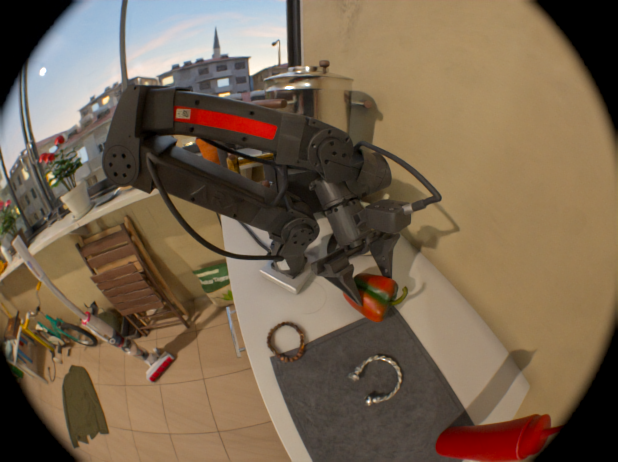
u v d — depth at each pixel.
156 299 0.805
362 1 0.232
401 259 0.401
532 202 0.145
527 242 0.163
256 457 0.452
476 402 0.137
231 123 0.171
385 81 0.335
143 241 0.785
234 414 0.641
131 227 0.689
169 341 0.921
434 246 0.369
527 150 0.131
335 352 0.256
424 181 0.166
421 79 0.254
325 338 0.276
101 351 0.692
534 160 0.124
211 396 0.702
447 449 0.080
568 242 0.086
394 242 0.287
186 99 0.139
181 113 0.146
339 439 0.148
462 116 0.217
